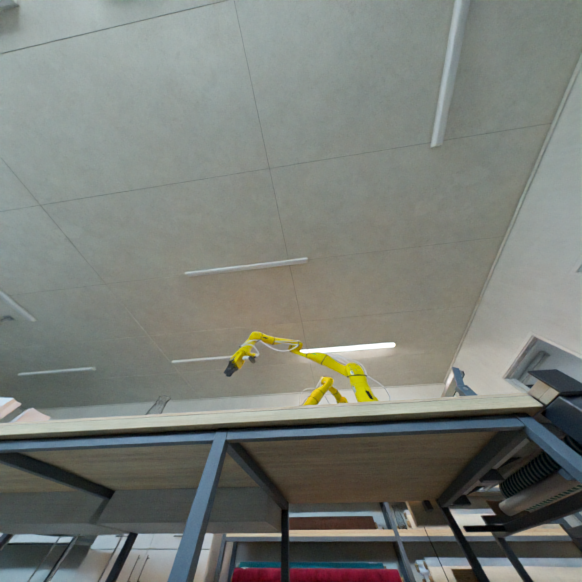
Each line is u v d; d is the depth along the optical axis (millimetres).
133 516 1085
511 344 2213
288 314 2675
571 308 1660
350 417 662
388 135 1606
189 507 1090
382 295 2486
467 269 2273
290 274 2331
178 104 1515
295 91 1469
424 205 1897
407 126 1574
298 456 866
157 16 1281
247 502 1079
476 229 2019
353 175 1765
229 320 2746
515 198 1856
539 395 622
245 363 3275
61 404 4089
